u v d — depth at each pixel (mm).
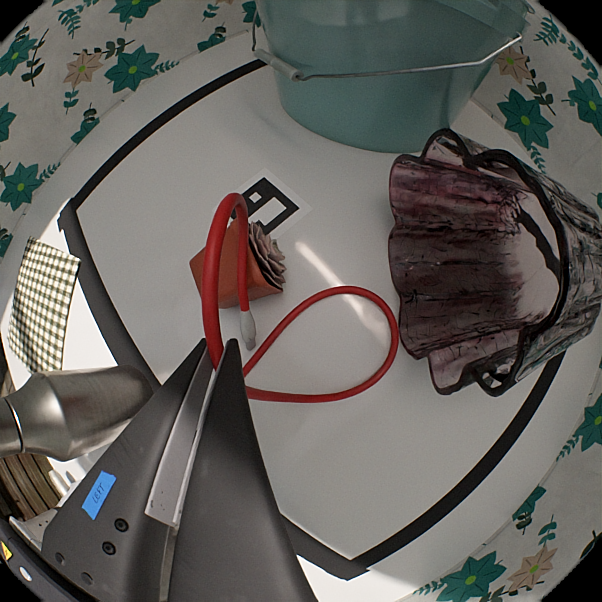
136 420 71
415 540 188
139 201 270
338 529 202
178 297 248
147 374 239
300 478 215
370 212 249
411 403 220
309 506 209
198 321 243
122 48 199
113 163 287
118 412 171
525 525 125
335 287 234
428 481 204
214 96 293
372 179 255
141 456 58
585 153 117
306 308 235
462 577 125
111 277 258
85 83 209
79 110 251
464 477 199
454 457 206
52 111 196
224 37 320
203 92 297
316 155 263
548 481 156
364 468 213
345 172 257
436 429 213
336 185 255
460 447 207
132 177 278
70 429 111
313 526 204
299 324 237
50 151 263
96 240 268
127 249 261
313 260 245
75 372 153
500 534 154
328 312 237
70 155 310
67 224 279
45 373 120
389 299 236
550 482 150
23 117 142
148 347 243
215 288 99
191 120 286
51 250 269
